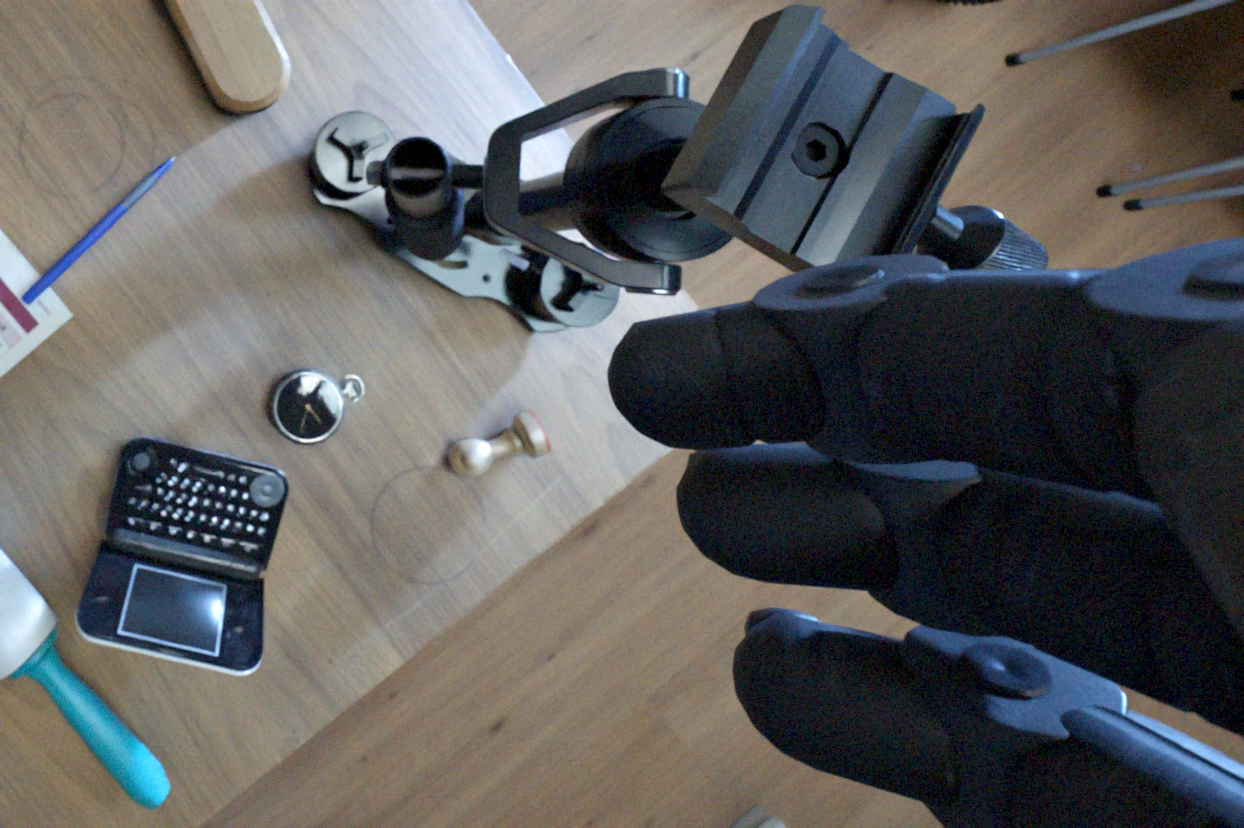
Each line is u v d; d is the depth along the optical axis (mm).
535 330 514
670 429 79
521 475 522
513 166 287
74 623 505
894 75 206
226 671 444
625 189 269
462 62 536
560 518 521
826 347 70
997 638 78
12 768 499
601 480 524
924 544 74
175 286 520
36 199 519
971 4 1442
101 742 469
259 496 499
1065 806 65
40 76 524
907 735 75
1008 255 199
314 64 532
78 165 522
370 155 484
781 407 73
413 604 514
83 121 524
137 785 467
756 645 86
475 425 523
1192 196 1406
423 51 535
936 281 65
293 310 522
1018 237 201
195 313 519
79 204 520
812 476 81
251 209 525
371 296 525
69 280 517
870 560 77
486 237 422
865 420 69
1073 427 53
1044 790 66
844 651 81
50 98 524
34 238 518
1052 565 63
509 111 535
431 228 339
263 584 495
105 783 501
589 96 282
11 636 459
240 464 500
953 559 70
